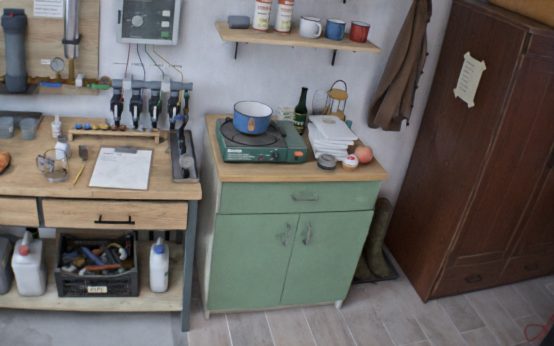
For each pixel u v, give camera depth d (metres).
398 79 2.174
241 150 1.779
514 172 2.049
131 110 2.000
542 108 1.921
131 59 2.027
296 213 1.891
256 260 1.955
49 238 2.172
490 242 2.234
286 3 1.889
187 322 1.971
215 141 1.954
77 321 1.931
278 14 1.919
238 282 1.990
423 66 2.154
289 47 2.169
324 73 2.266
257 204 1.827
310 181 1.836
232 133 1.866
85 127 1.853
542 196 2.177
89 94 2.033
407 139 2.553
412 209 2.542
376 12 2.188
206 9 2.008
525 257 2.381
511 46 1.823
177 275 2.107
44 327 1.853
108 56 1.997
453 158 2.205
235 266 1.944
